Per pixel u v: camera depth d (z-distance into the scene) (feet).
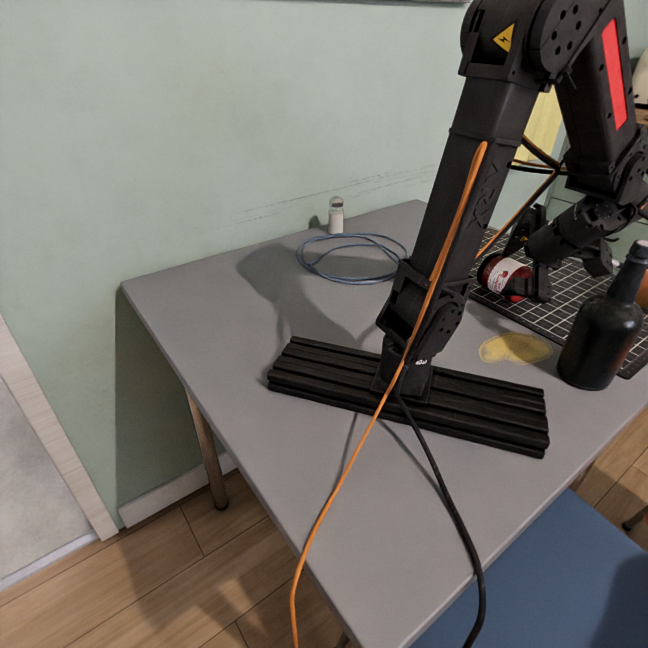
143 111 2.355
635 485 4.190
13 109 2.027
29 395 2.705
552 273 2.714
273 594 3.371
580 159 1.630
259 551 3.647
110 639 3.119
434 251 1.405
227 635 3.143
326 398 1.754
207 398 1.804
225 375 1.924
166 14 2.208
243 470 1.531
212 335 2.172
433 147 3.878
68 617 3.234
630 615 1.972
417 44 3.235
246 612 3.267
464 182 1.272
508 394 1.692
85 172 2.328
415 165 3.849
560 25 1.039
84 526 3.824
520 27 1.056
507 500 1.420
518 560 2.174
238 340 2.139
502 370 1.960
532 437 1.515
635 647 1.873
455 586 1.201
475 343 2.127
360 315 2.329
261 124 2.798
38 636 3.133
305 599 3.343
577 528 2.288
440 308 1.464
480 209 1.322
